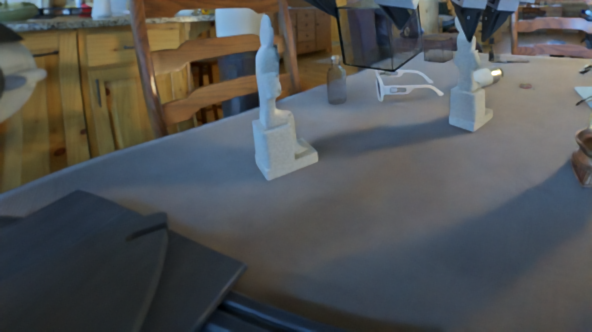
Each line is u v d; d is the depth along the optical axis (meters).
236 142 0.353
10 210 0.180
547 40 5.778
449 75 0.729
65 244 0.134
